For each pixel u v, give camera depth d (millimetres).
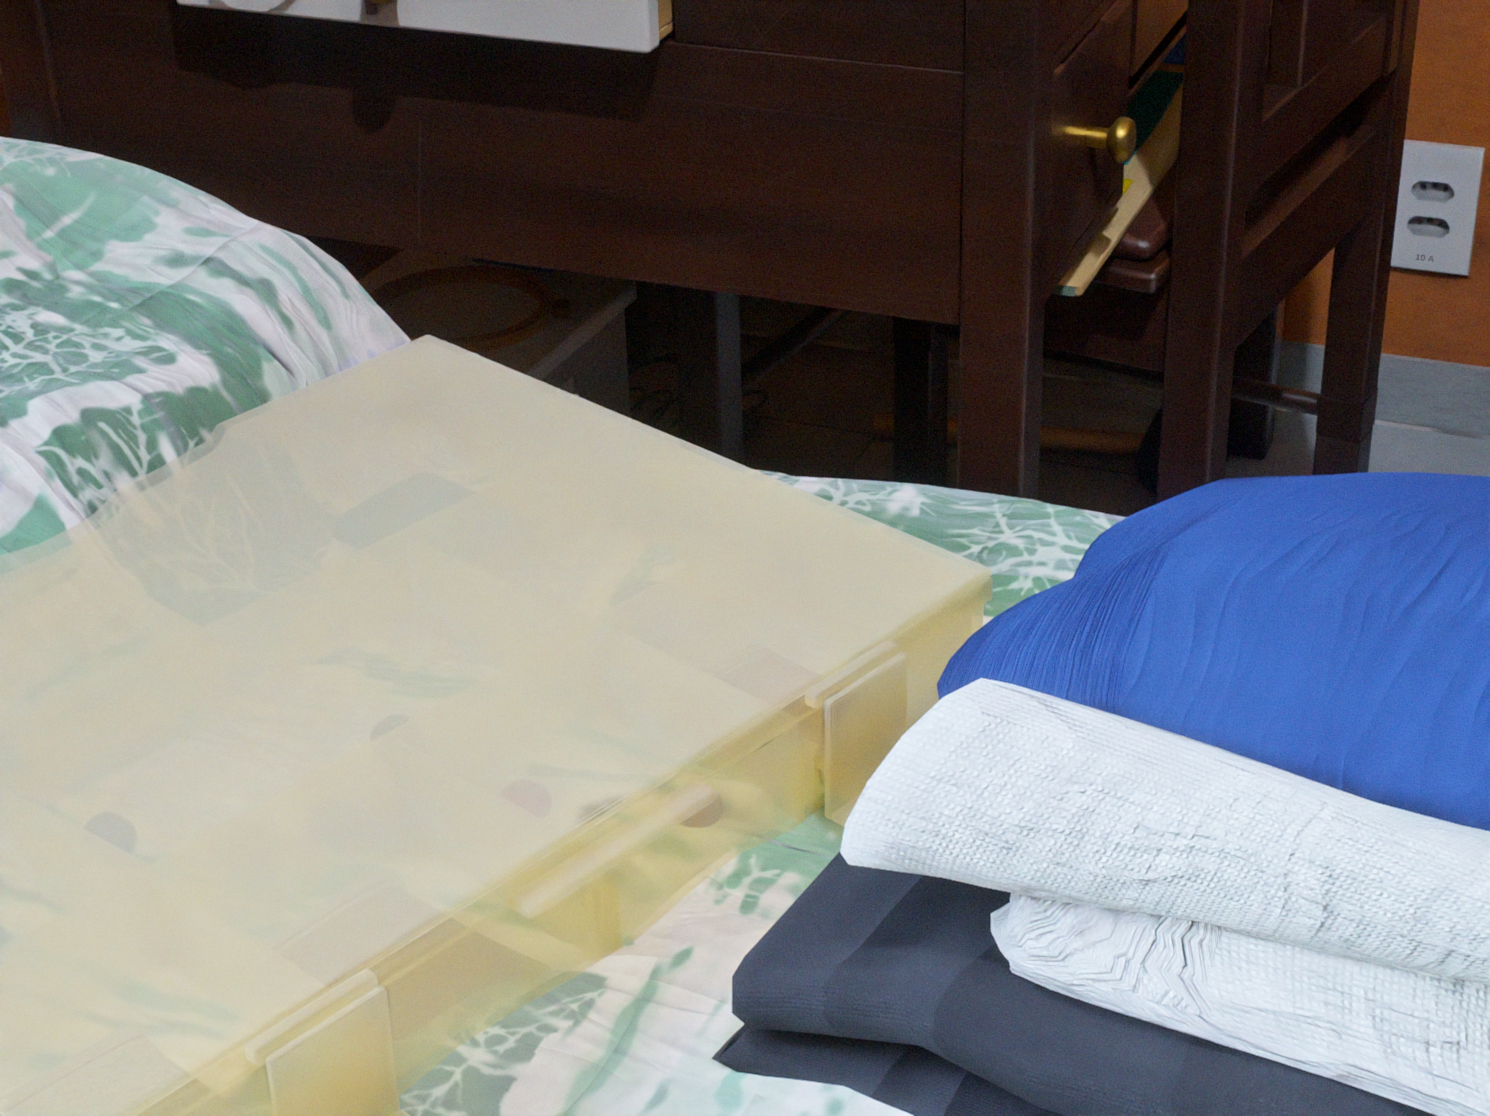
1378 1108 481
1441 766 480
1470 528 545
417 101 1462
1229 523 573
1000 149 1330
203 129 1530
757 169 1398
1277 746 501
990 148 1332
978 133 1330
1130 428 2347
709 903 589
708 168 1409
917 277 1392
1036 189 1344
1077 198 1443
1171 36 1636
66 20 1531
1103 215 1522
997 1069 508
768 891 591
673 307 2577
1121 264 1559
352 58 1465
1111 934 507
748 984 536
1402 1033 477
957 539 738
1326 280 2303
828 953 535
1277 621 516
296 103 1495
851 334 2512
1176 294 1563
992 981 518
